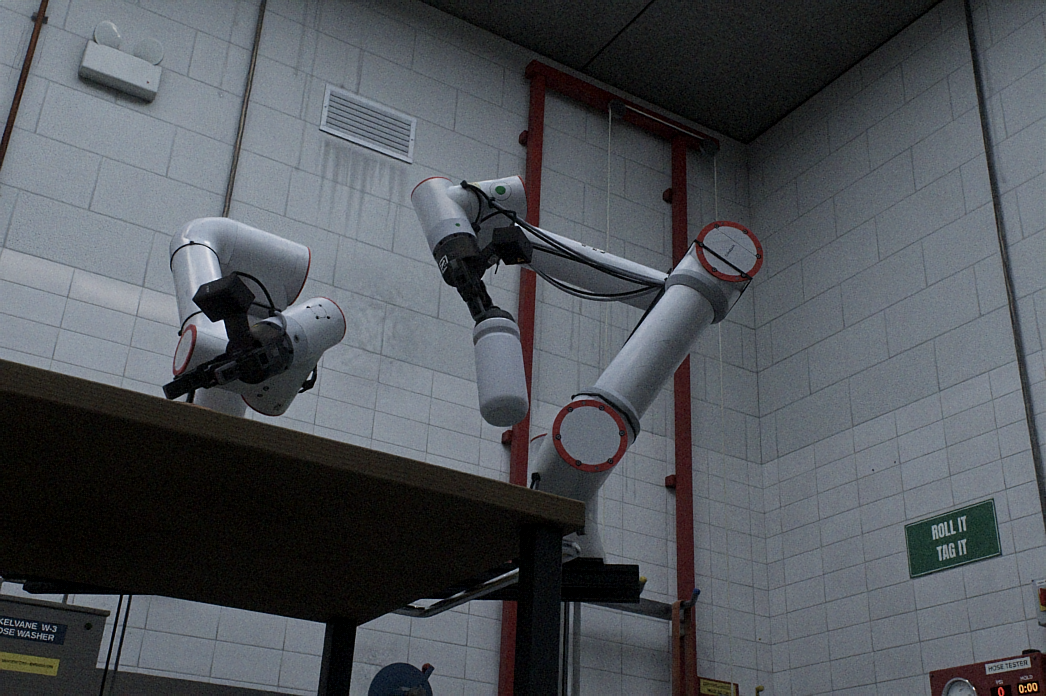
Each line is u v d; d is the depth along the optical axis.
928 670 4.228
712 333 5.425
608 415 1.830
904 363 4.716
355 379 4.361
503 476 4.544
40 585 2.020
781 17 5.235
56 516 1.537
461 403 4.566
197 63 4.511
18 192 3.965
